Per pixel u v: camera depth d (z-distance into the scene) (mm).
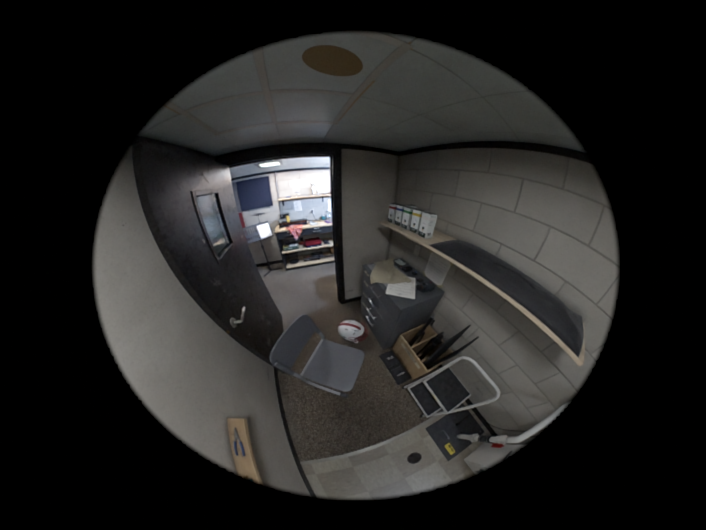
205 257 481
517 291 350
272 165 1453
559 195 219
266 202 2171
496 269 450
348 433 626
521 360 425
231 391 414
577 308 192
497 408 439
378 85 205
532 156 251
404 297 999
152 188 150
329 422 710
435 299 1048
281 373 1085
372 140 806
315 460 366
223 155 615
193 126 181
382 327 1248
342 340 1502
